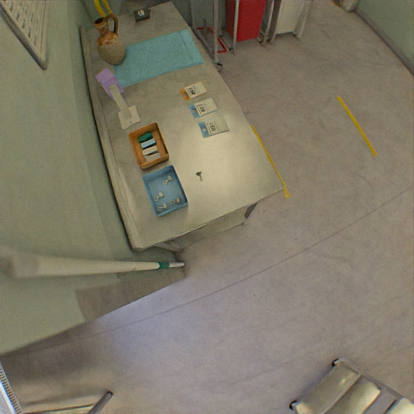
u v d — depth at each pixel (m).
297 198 1.729
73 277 0.365
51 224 0.363
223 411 1.329
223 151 0.890
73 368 1.395
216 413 1.324
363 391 1.021
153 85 0.978
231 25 1.909
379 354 1.398
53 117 0.502
